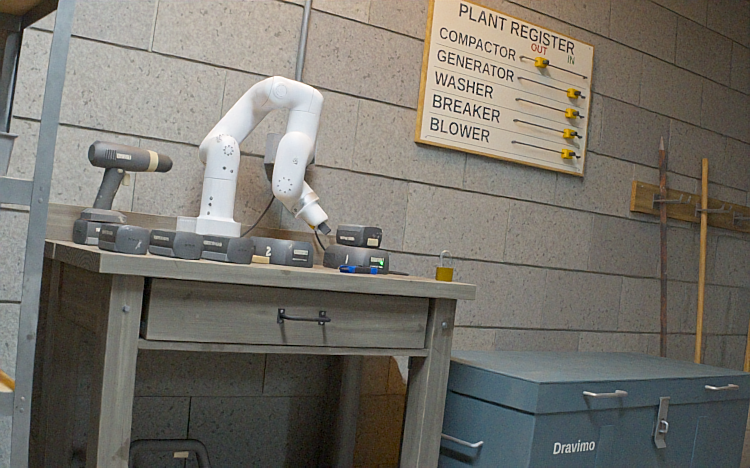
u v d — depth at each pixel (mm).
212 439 2440
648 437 2493
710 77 3767
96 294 1843
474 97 2915
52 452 2050
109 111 2217
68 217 2129
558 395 2234
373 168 2714
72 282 1985
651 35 3497
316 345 2048
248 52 2442
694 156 3715
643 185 3469
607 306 3412
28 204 1663
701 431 2657
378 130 2717
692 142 3701
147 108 2278
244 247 1929
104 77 2203
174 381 2364
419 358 2277
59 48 1676
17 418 1664
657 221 3575
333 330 2073
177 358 2366
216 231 2082
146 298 1828
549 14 3135
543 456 2226
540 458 2220
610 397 2363
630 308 3501
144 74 2267
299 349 2026
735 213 3893
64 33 1679
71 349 2070
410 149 2794
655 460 2524
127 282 1764
